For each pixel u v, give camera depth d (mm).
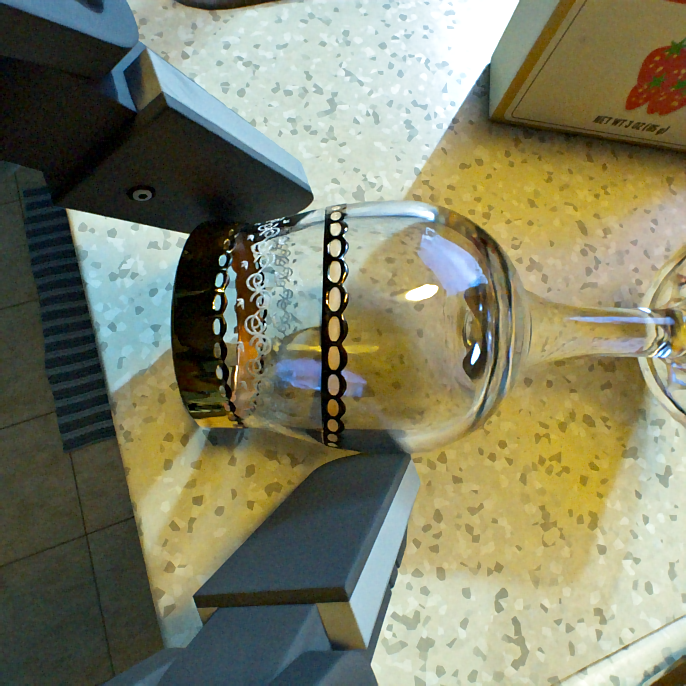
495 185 102
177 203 54
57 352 946
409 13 114
